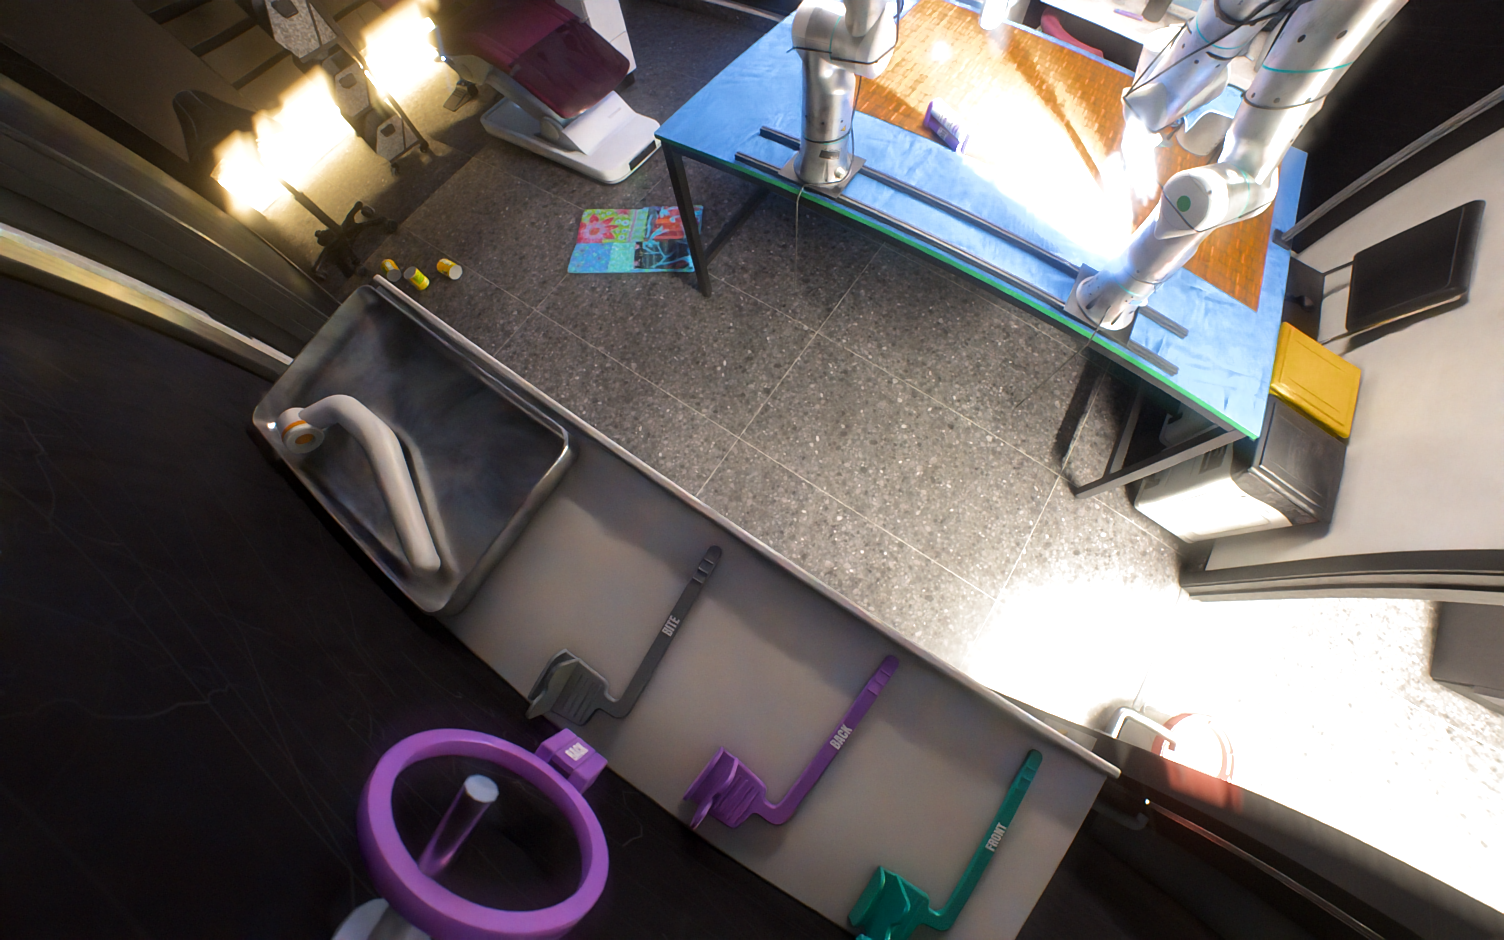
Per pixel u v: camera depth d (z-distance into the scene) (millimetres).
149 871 80
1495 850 1412
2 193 637
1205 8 633
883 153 1277
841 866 216
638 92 2585
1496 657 1474
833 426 1942
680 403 1987
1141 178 1251
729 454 1918
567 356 2066
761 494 1869
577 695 239
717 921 168
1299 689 1570
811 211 2266
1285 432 1235
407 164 2503
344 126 2669
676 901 166
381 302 316
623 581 260
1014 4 1602
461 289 2198
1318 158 1656
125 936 73
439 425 288
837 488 1869
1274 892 836
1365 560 1032
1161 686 1610
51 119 1178
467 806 90
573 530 269
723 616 254
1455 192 1390
